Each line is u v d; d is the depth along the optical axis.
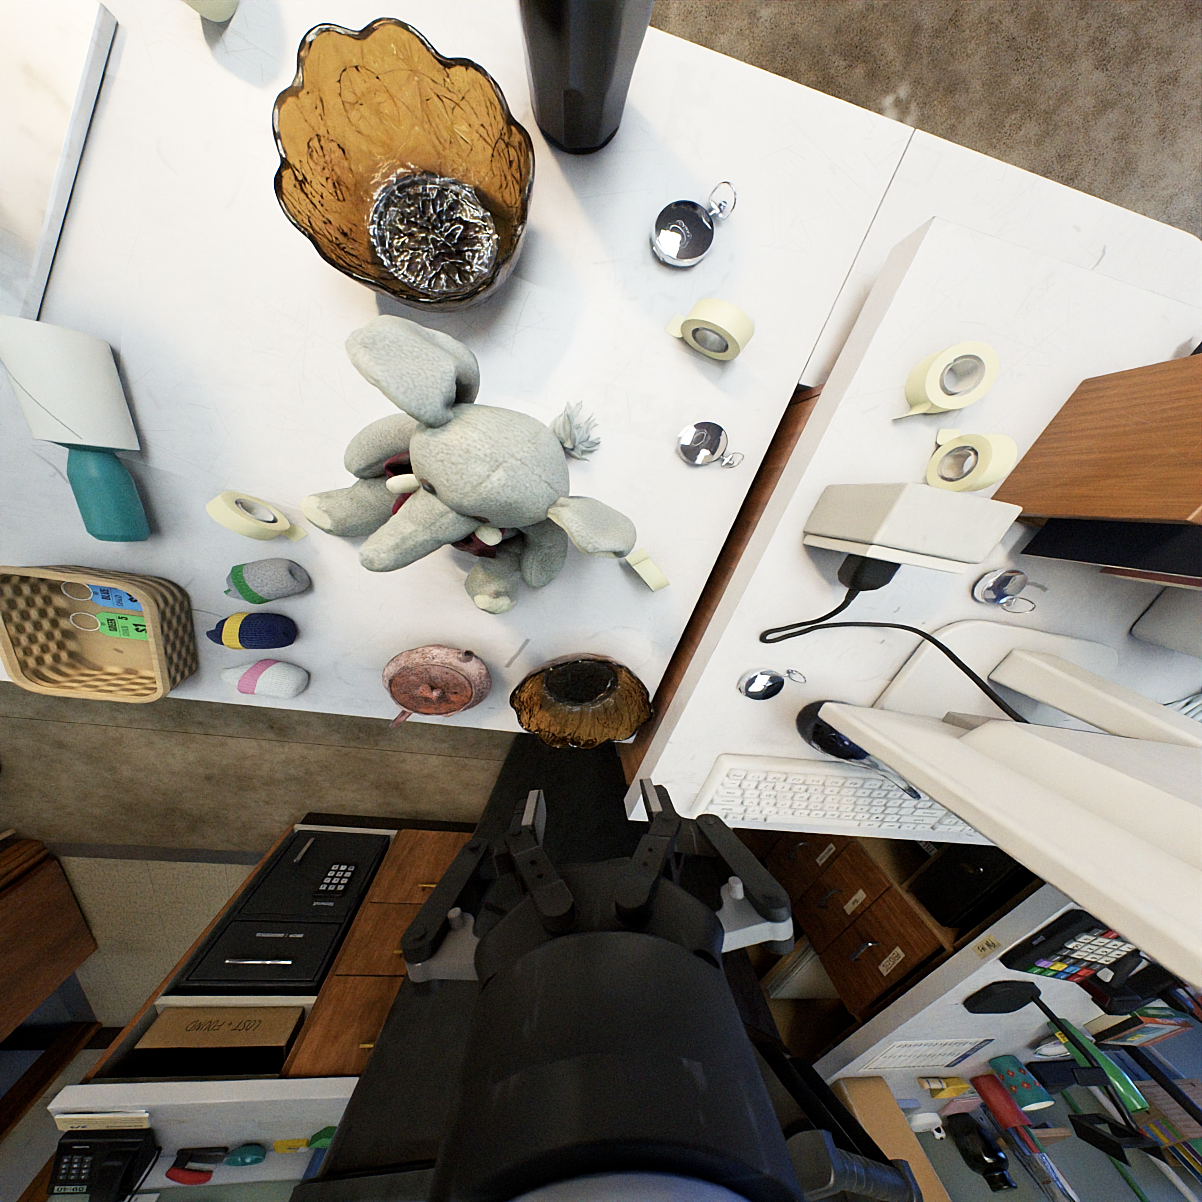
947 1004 0.881
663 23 0.800
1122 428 0.291
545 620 0.464
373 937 1.253
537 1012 0.096
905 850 1.161
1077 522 0.343
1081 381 0.326
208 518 0.388
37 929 1.694
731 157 0.301
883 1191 0.509
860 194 0.316
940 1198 0.876
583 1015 0.093
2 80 0.254
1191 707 0.487
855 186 0.314
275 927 1.252
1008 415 0.334
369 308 0.326
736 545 0.431
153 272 0.307
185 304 0.316
